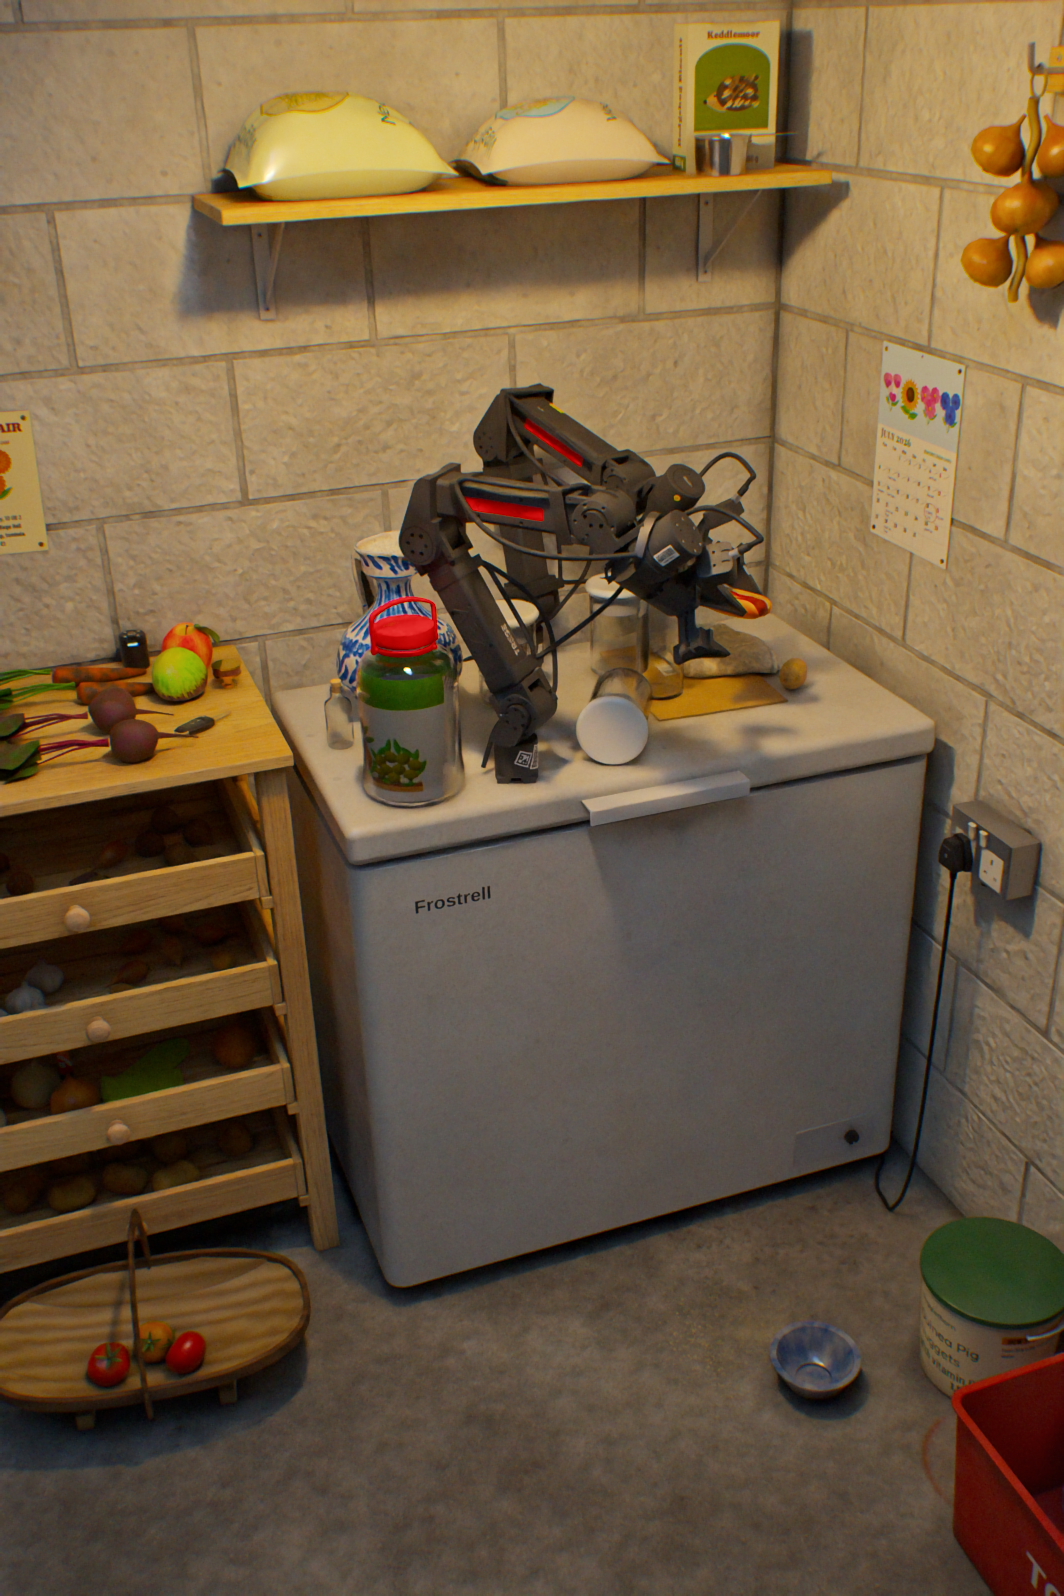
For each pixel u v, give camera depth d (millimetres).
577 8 2265
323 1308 2403
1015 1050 2308
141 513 2356
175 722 2212
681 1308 2383
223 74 2137
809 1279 2429
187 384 2296
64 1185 2420
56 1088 2325
